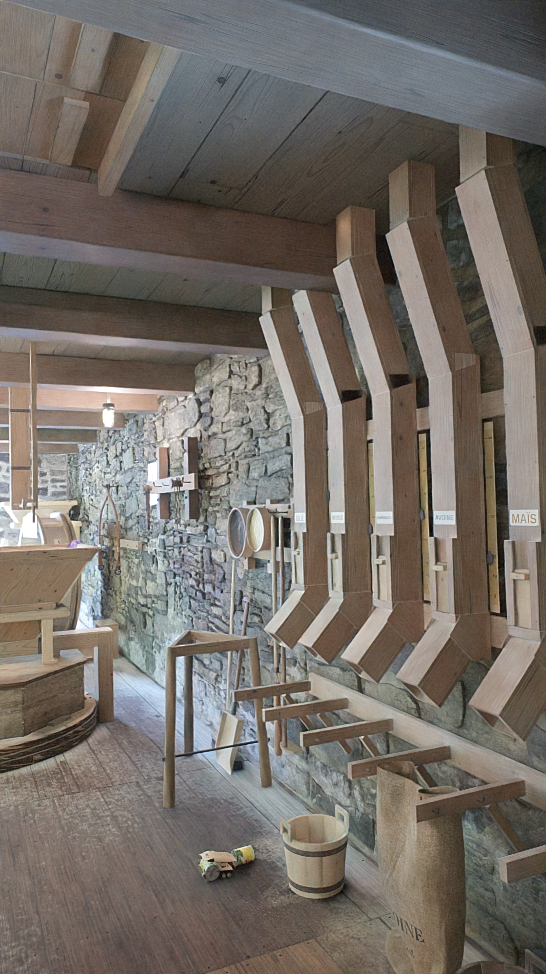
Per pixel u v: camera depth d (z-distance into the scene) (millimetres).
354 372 3584
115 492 9487
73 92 2264
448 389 2781
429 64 1748
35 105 2332
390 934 2824
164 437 7355
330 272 3296
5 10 1902
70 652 6250
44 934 3110
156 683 7634
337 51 1688
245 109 2354
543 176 2575
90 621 11222
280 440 4655
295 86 2236
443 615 2786
